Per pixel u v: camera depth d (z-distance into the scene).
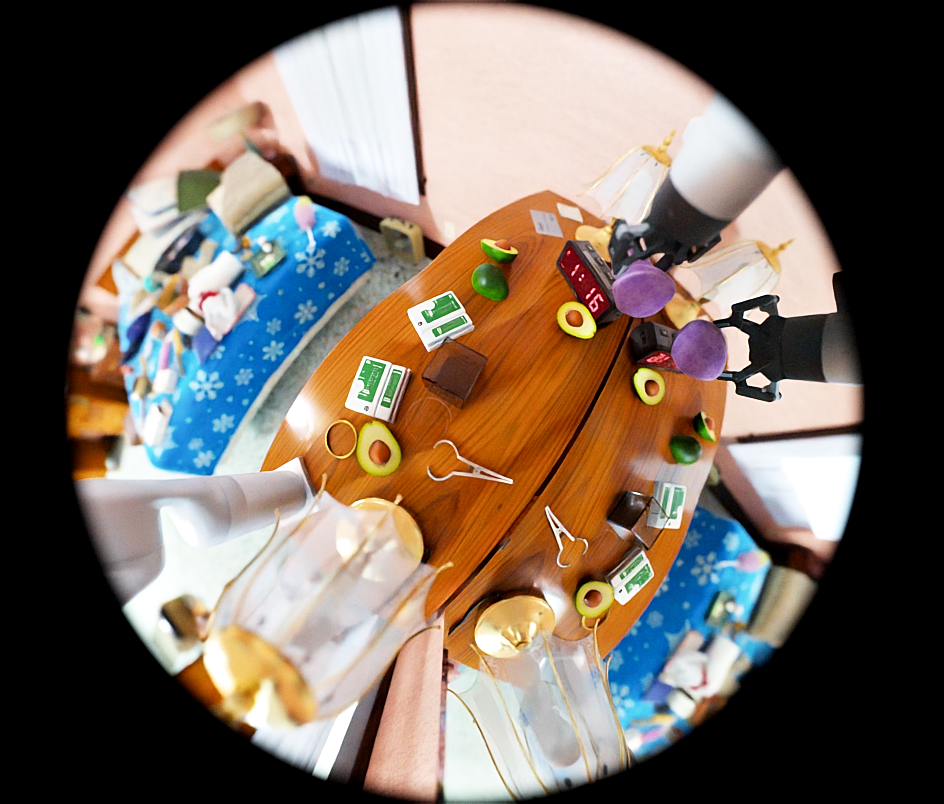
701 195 0.083
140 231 0.561
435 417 0.400
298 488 0.322
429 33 0.230
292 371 1.229
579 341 0.448
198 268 0.616
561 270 0.477
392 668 0.269
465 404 0.407
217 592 0.839
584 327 0.414
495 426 0.402
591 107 0.294
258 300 0.650
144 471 0.952
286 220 0.731
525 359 0.431
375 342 0.425
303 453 0.372
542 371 0.428
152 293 0.545
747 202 0.064
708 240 0.115
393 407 0.379
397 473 0.376
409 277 1.403
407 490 0.371
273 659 0.059
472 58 0.283
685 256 0.168
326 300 0.966
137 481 0.086
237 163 0.581
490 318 0.447
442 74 0.354
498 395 0.414
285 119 0.696
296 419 0.384
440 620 0.324
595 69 0.204
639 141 0.303
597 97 0.263
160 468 0.497
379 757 0.098
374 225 1.416
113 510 0.056
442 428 0.397
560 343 0.444
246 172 0.595
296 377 1.223
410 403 0.403
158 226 0.529
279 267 0.666
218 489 0.171
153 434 0.447
